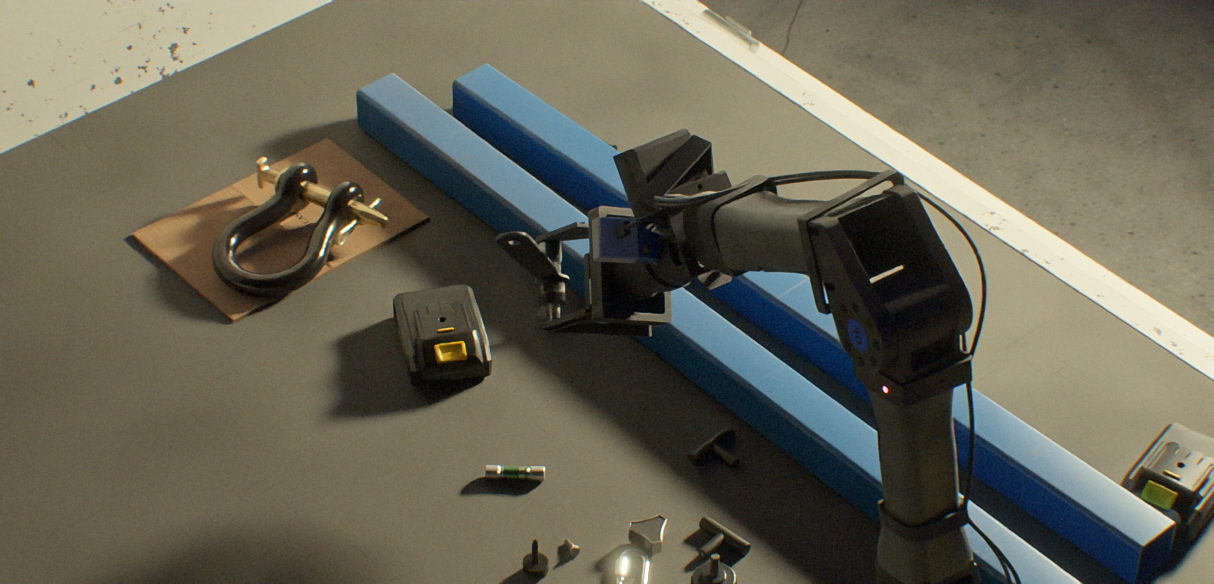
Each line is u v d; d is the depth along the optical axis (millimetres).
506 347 2742
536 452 2634
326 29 3124
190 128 2989
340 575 2515
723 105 3034
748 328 2768
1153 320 2786
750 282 2744
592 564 2530
